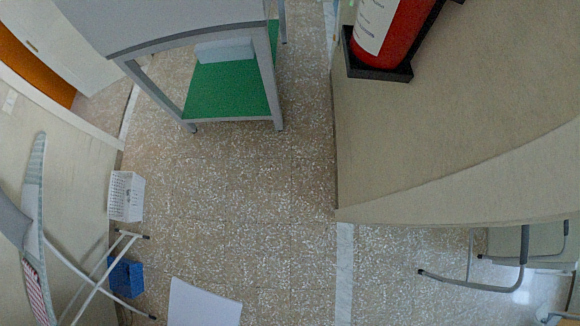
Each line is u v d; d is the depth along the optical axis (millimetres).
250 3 467
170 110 1056
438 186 274
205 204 1271
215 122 1416
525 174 118
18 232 278
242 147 1367
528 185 114
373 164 619
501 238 1007
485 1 134
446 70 251
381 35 277
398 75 348
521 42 106
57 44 777
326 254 1192
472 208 195
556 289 871
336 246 1204
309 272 1165
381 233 1219
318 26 1657
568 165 68
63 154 759
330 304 1107
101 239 1043
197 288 1108
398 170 445
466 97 216
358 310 1090
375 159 601
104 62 1286
